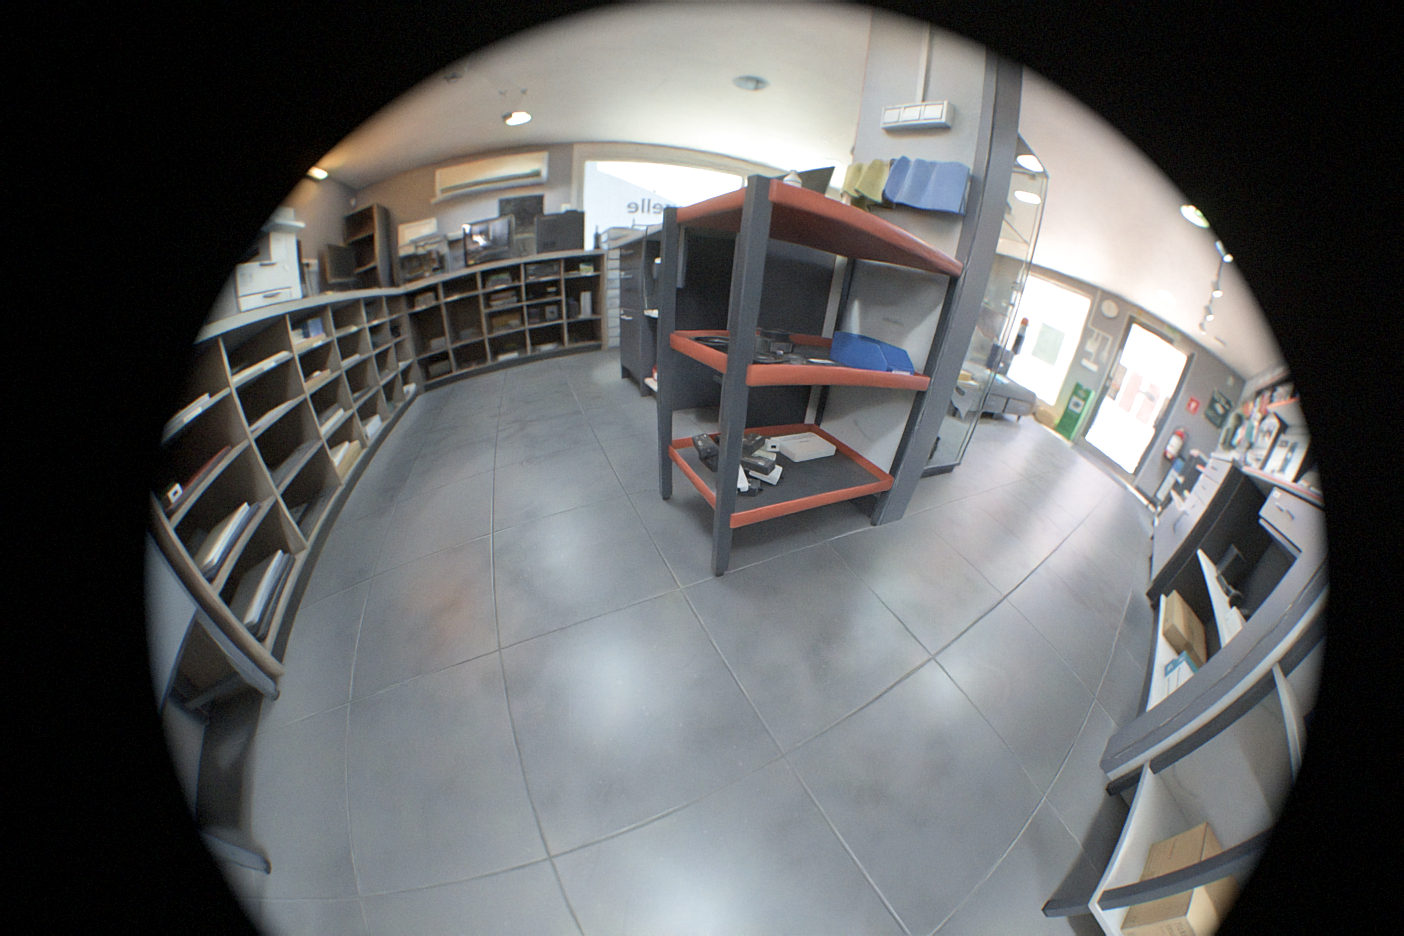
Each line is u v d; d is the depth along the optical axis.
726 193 0.392
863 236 0.454
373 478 1.147
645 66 0.551
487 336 2.092
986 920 0.372
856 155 0.553
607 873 0.435
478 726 0.564
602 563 0.901
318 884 0.217
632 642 0.749
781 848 0.495
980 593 0.970
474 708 0.587
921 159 0.399
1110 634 0.904
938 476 1.504
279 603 0.525
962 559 1.076
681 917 0.402
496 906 0.351
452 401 1.840
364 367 1.162
